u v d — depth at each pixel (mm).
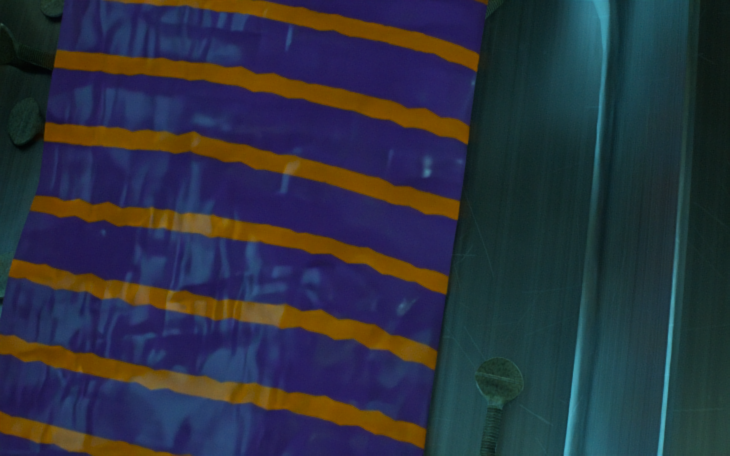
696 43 354
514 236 502
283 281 485
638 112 442
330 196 501
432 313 490
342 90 511
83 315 498
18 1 559
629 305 405
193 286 494
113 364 491
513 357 487
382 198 505
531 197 507
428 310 490
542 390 482
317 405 470
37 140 535
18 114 535
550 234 501
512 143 515
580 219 502
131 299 497
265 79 512
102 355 493
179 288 495
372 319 481
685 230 337
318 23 518
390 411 474
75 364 493
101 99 521
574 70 524
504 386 479
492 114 520
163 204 504
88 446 481
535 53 528
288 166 504
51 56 541
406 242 500
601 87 520
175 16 523
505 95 523
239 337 484
